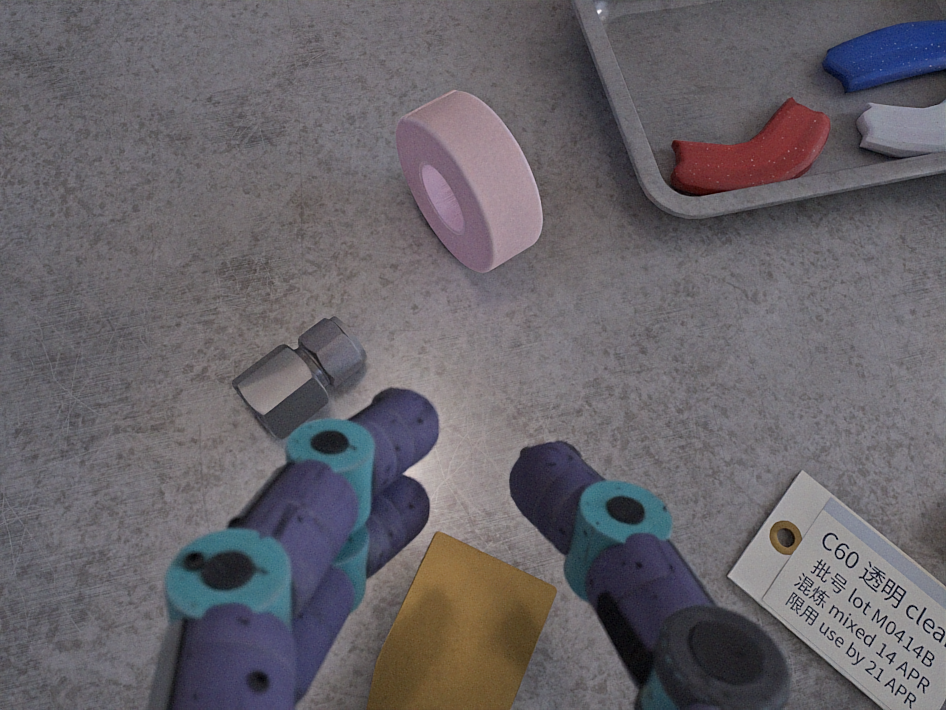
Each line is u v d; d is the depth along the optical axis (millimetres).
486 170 256
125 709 251
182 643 78
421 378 298
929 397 308
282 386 265
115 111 333
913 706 263
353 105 341
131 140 328
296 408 269
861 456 297
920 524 289
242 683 74
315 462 106
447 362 301
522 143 339
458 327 307
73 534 270
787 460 295
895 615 274
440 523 279
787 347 312
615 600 107
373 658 262
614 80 320
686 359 307
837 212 337
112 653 257
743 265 324
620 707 261
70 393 288
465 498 283
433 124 261
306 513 98
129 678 255
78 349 294
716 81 353
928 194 343
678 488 289
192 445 284
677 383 304
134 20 351
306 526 97
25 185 318
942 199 343
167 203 319
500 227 265
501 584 264
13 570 264
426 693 250
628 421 297
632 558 109
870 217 337
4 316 297
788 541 284
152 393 290
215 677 74
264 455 284
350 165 330
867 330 317
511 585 264
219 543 91
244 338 300
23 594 262
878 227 335
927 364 313
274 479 104
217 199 321
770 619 274
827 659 268
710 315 315
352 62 350
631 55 355
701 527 284
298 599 93
